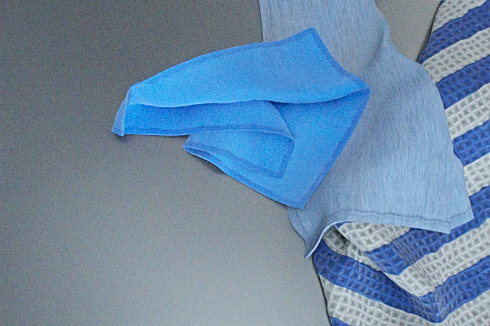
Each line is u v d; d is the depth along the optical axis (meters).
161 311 0.454
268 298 0.458
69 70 0.508
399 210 0.441
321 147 0.485
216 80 0.479
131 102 0.487
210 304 0.456
